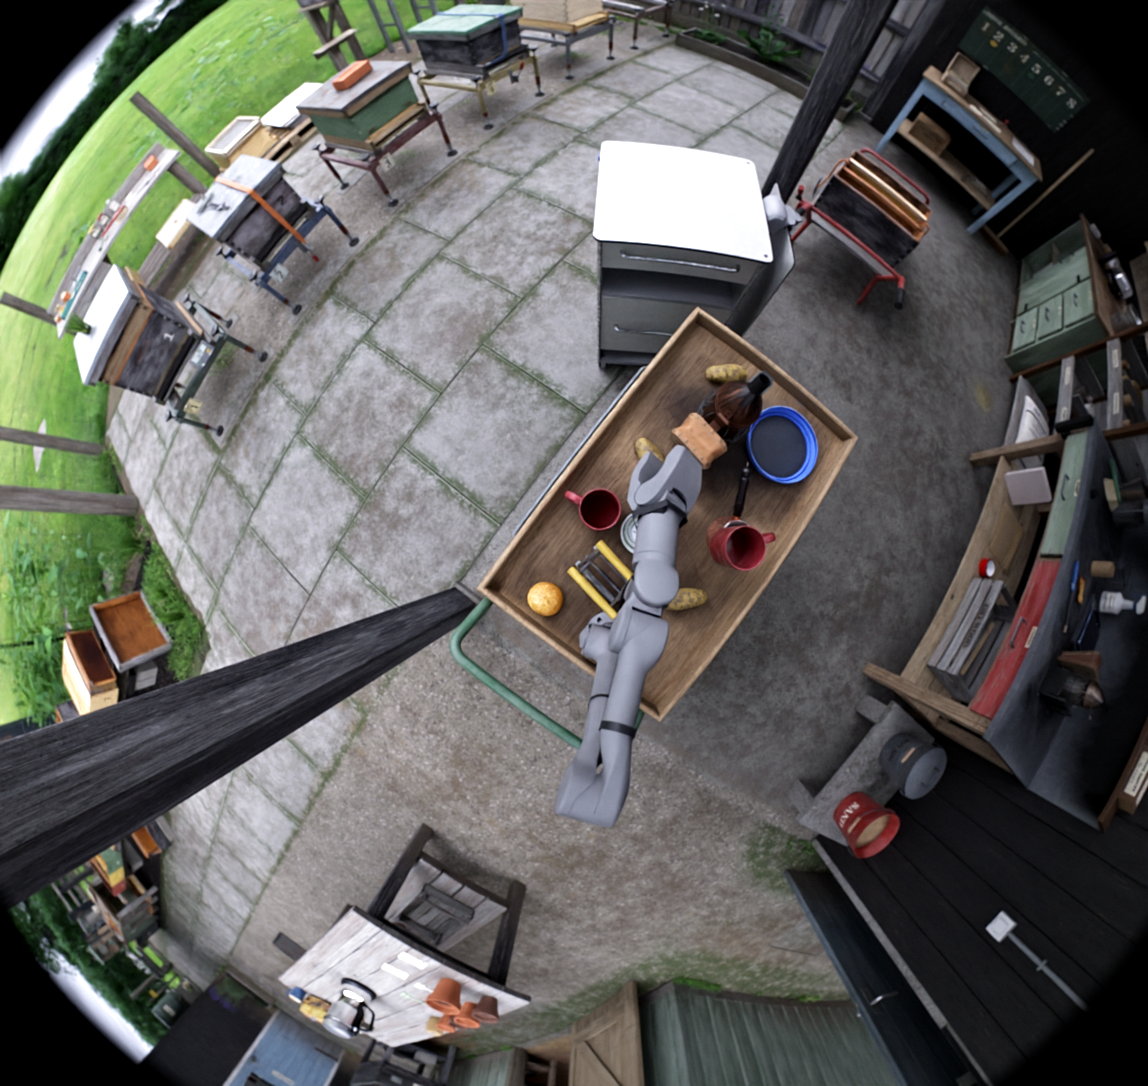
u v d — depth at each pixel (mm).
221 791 1699
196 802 1708
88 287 1018
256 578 1699
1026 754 742
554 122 1701
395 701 1669
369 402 1692
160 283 1783
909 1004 509
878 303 1630
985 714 832
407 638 978
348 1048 1646
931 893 796
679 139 1674
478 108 1715
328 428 1696
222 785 1698
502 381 1676
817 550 1628
